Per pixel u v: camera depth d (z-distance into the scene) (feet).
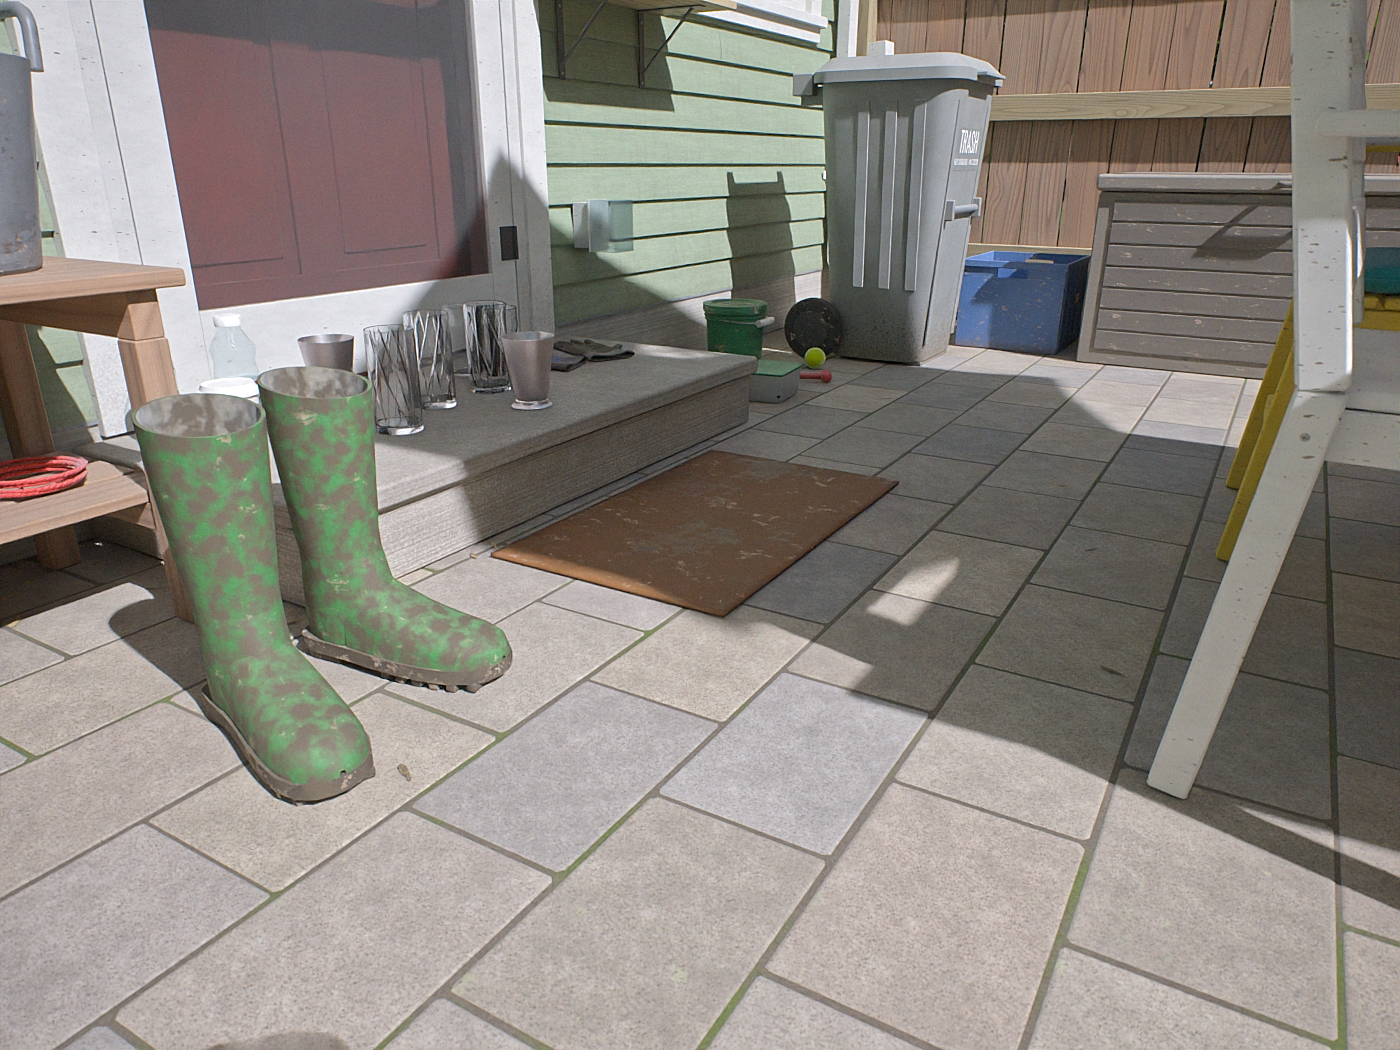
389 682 3.968
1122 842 3.042
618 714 3.736
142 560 5.162
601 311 9.103
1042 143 11.965
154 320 4.043
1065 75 11.612
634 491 6.179
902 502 6.089
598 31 8.333
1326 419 2.679
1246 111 10.703
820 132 12.362
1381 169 10.358
